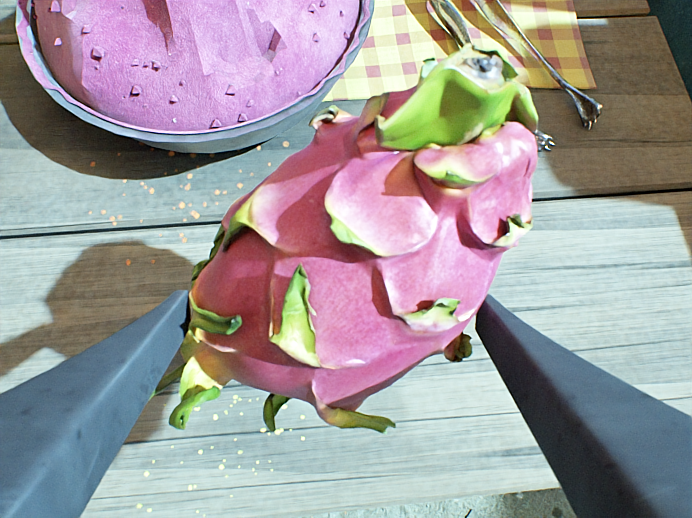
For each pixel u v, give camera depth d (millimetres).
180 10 218
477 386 260
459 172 94
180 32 224
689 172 311
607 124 321
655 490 67
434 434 251
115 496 236
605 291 281
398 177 101
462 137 99
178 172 297
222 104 245
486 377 262
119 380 94
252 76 249
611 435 78
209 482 240
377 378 122
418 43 337
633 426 80
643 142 317
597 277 284
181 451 244
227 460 243
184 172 297
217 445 246
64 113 308
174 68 234
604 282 283
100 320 265
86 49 229
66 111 309
